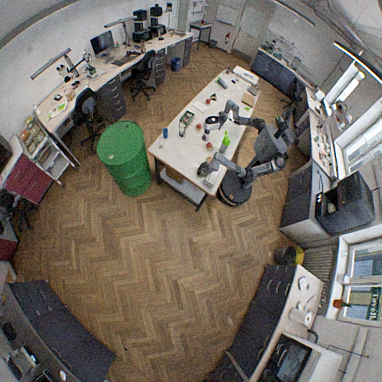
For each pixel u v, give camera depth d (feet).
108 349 4.186
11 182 3.673
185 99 10.223
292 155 9.998
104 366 3.181
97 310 4.999
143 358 4.508
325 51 7.890
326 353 1.649
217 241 6.996
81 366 2.482
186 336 5.212
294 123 11.773
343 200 3.749
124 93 9.799
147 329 5.111
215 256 6.730
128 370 4.105
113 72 6.089
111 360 3.703
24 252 4.903
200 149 5.269
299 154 10.240
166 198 7.403
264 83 13.581
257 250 7.068
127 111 9.132
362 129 4.969
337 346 1.984
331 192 4.844
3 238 3.731
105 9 4.741
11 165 3.566
